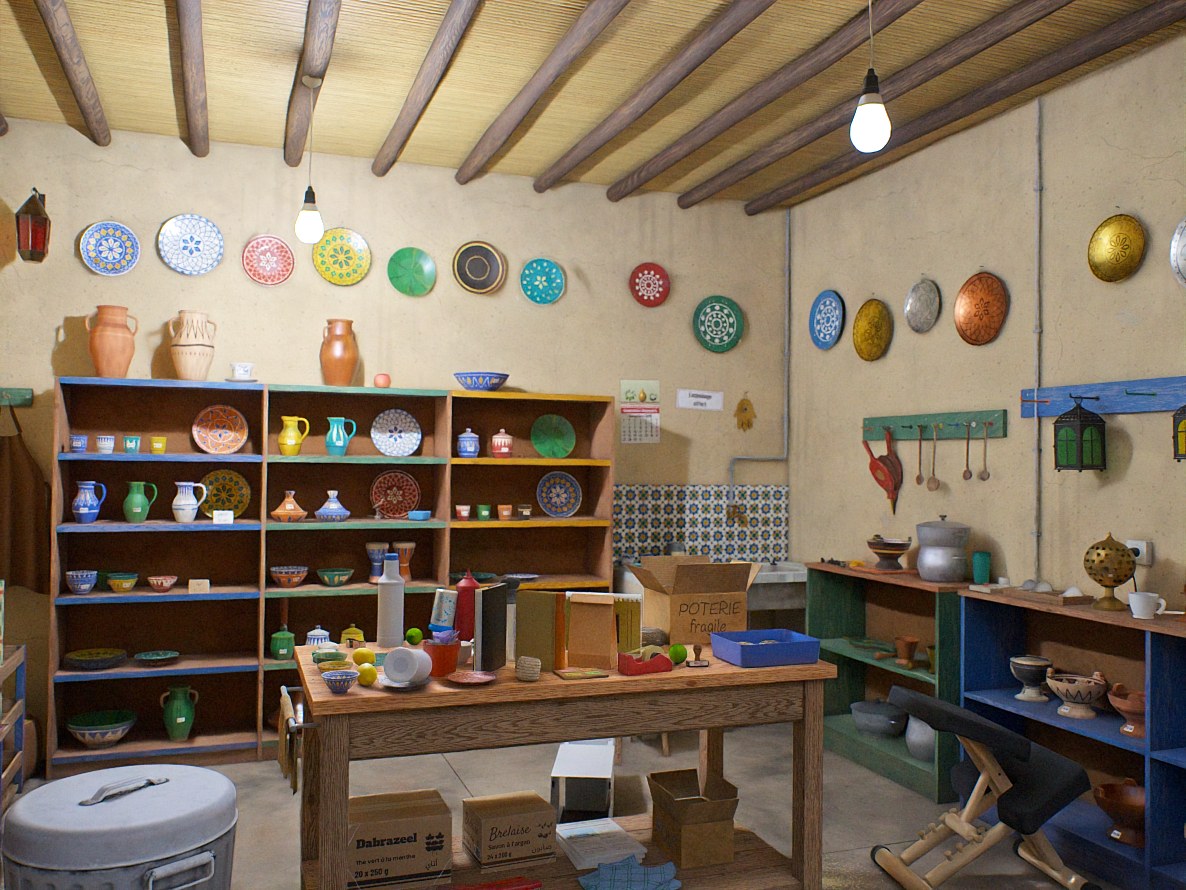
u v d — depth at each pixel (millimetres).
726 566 3231
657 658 2784
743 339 5931
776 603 5405
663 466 5744
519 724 2630
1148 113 3692
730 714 2842
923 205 4886
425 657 2548
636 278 5681
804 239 5897
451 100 4348
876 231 5239
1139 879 3307
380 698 2469
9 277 4625
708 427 5845
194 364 4653
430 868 2866
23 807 2044
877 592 5164
